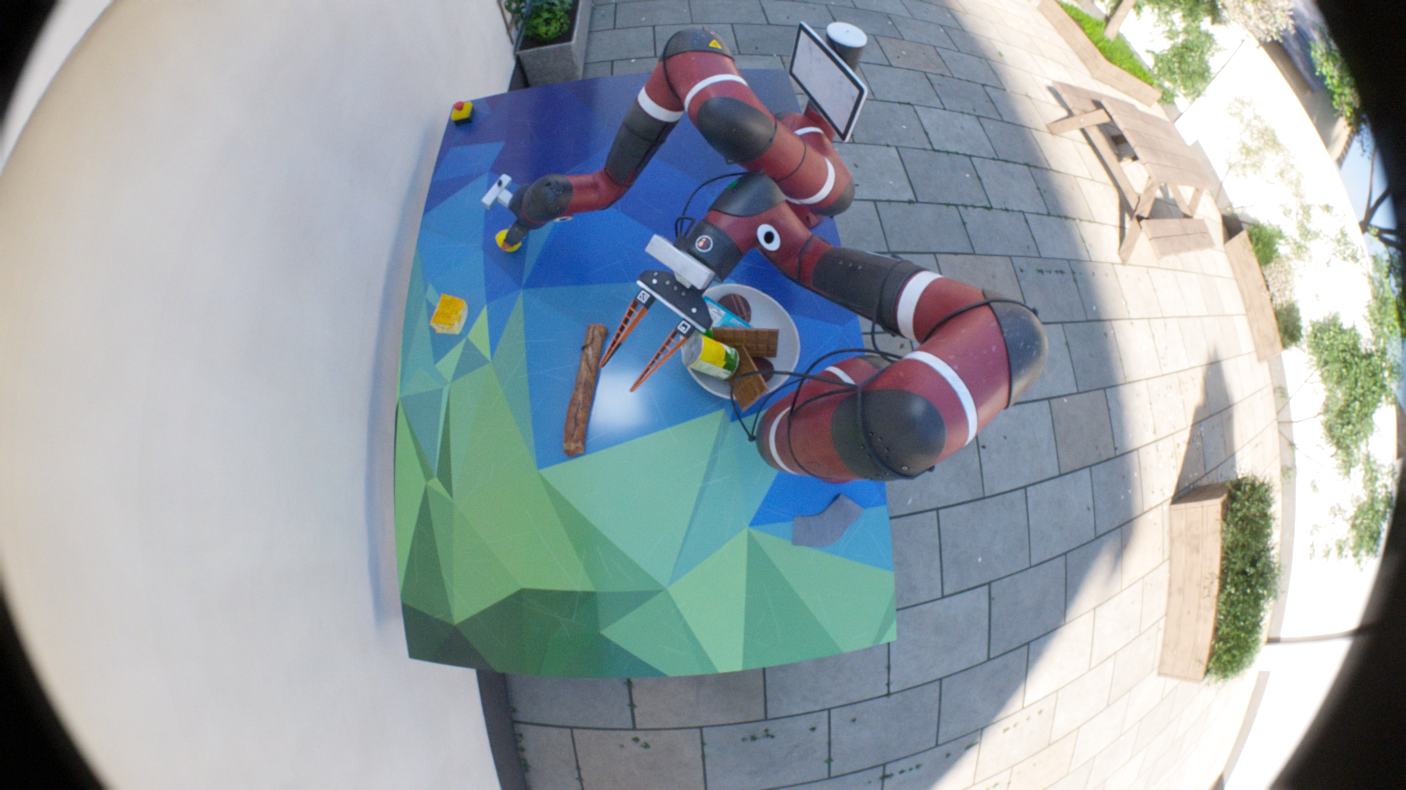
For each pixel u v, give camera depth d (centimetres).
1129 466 189.3
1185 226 195.0
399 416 110.0
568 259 123.1
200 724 24.3
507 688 164.1
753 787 148.8
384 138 115.5
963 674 162.3
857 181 241.2
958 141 255.5
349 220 102.5
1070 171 255.5
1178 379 205.4
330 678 68.0
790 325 106.3
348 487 97.1
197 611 37.6
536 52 233.2
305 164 80.3
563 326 117.3
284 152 71.6
